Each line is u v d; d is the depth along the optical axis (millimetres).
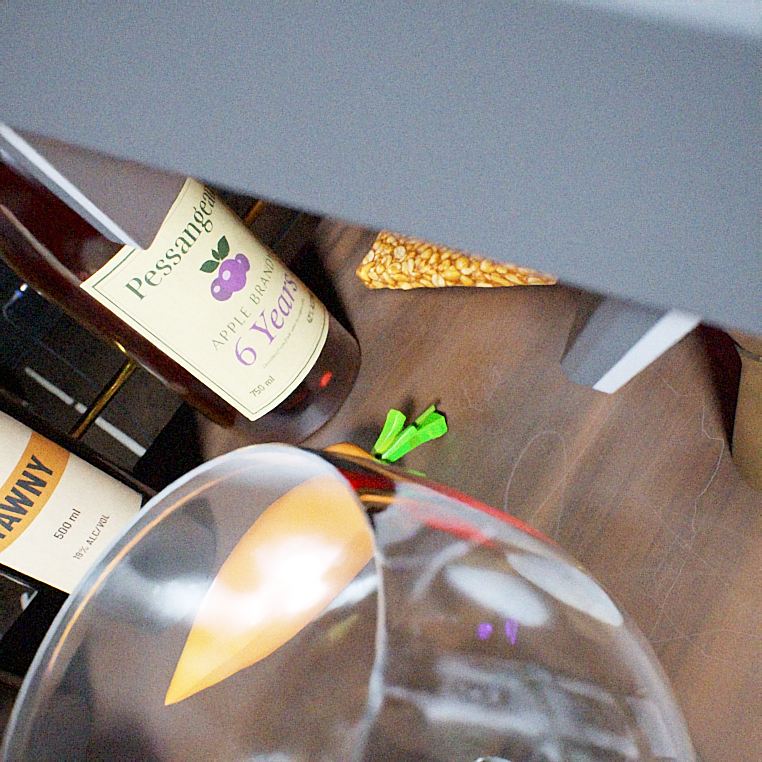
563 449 227
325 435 310
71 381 2982
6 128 84
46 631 353
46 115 50
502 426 249
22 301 3566
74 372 3029
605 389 104
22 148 89
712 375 210
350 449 240
